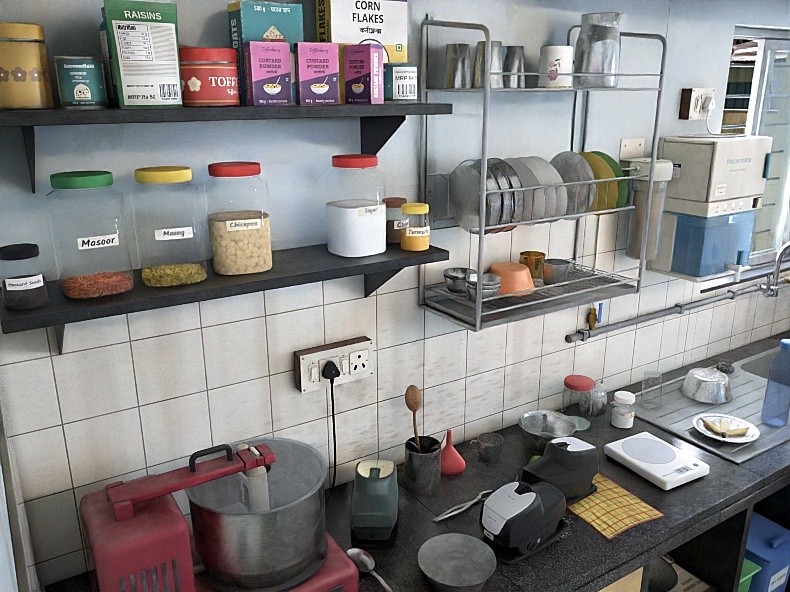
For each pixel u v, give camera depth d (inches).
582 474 66.08
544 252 77.87
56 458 53.88
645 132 82.54
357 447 70.22
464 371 75.76
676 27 80.75
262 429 63.49
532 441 75.63
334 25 53.42
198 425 59.83
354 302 65.46
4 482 24.42
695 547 79.01
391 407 71.33
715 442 77.94
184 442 59.52
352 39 54.62
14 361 50.41
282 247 60.22
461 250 71.08
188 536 45.02
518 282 67.02
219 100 48.02
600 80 67.15
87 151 49.79
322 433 67.35
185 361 57.67
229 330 59.14
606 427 81.73
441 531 62.64
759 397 89.23
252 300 59.61
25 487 53.15
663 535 62.59
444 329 72.58
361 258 56.73
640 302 90.13
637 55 78.42
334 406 67.31
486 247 72.86
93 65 43.29
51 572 56.01
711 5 83.16
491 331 76.46
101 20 48.14
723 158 78.97
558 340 83.07
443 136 66.58
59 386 52.61
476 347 75.83
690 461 71.57
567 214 71.04
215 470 47.96
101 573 42.29
